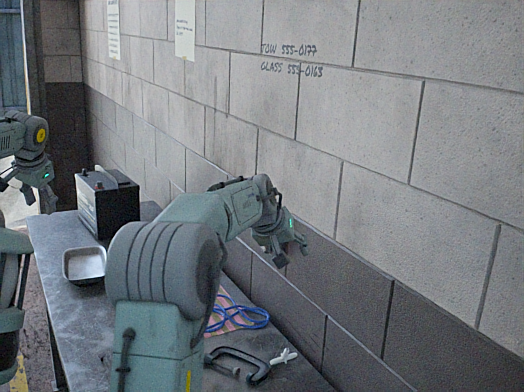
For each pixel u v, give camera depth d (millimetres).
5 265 561
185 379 487
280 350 1294
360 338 1106
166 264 471
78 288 1537
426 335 926
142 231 501
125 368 467
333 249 1156
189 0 1744
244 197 715
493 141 754
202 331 506
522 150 713
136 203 1927
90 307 1439
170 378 463
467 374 849
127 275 479
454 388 878
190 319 512
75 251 1715
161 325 471
